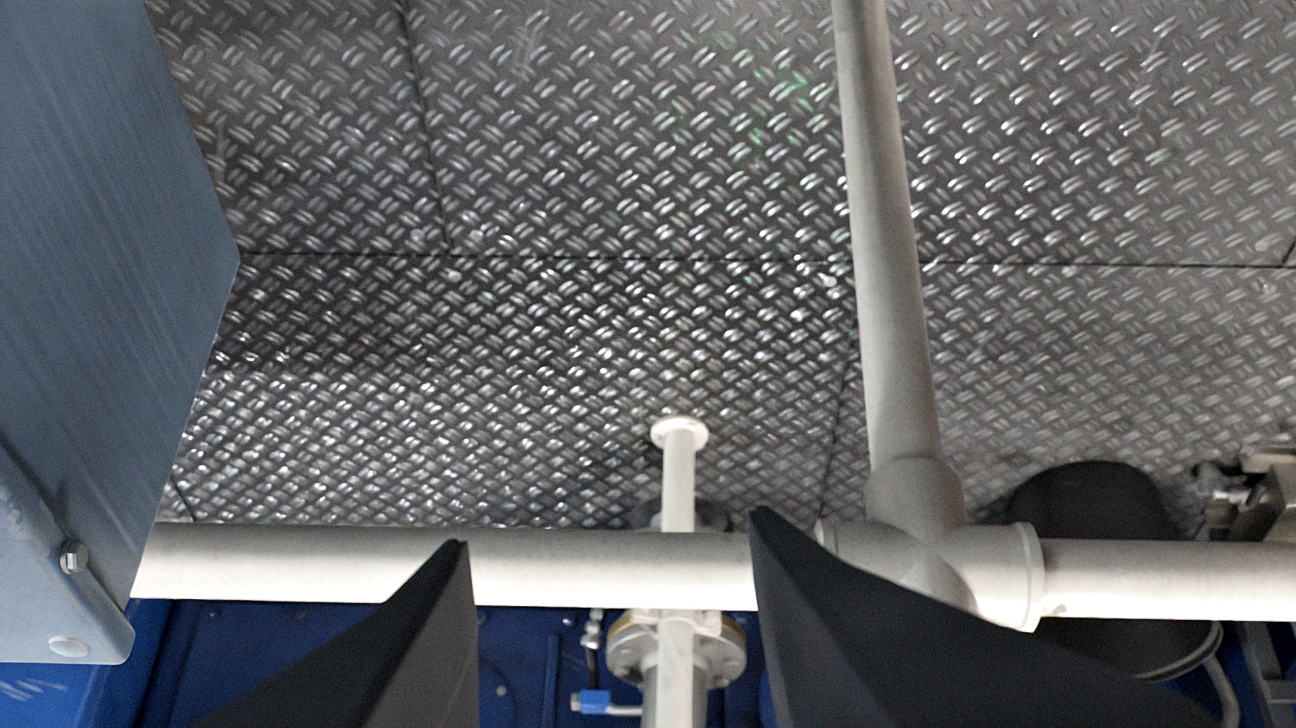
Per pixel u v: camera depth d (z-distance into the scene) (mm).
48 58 360
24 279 349
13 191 342
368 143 1353
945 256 1463
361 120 1329
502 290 1530
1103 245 1443
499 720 1849
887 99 923
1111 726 88
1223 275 1476
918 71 1260
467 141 1347
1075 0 1191
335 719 103
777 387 1663
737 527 1937
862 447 1764
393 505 1915
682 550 678
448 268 1502
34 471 356
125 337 412
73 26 374
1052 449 1756
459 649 143
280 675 115
